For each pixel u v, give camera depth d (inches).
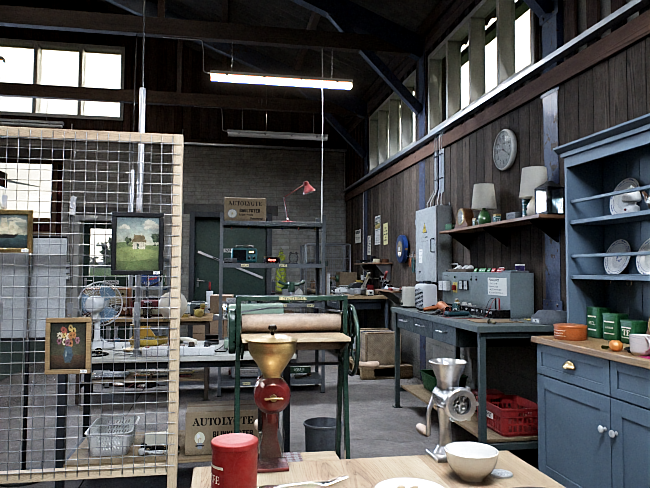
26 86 323.67
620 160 127.44
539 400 127.84
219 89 404.55
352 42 252.22
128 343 144.45
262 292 412.06
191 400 213.21
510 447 138.42
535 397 161.91
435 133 234.95
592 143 121.38
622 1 129.02
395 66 294.60
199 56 403.21
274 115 410.66
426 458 56.10
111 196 387.26
